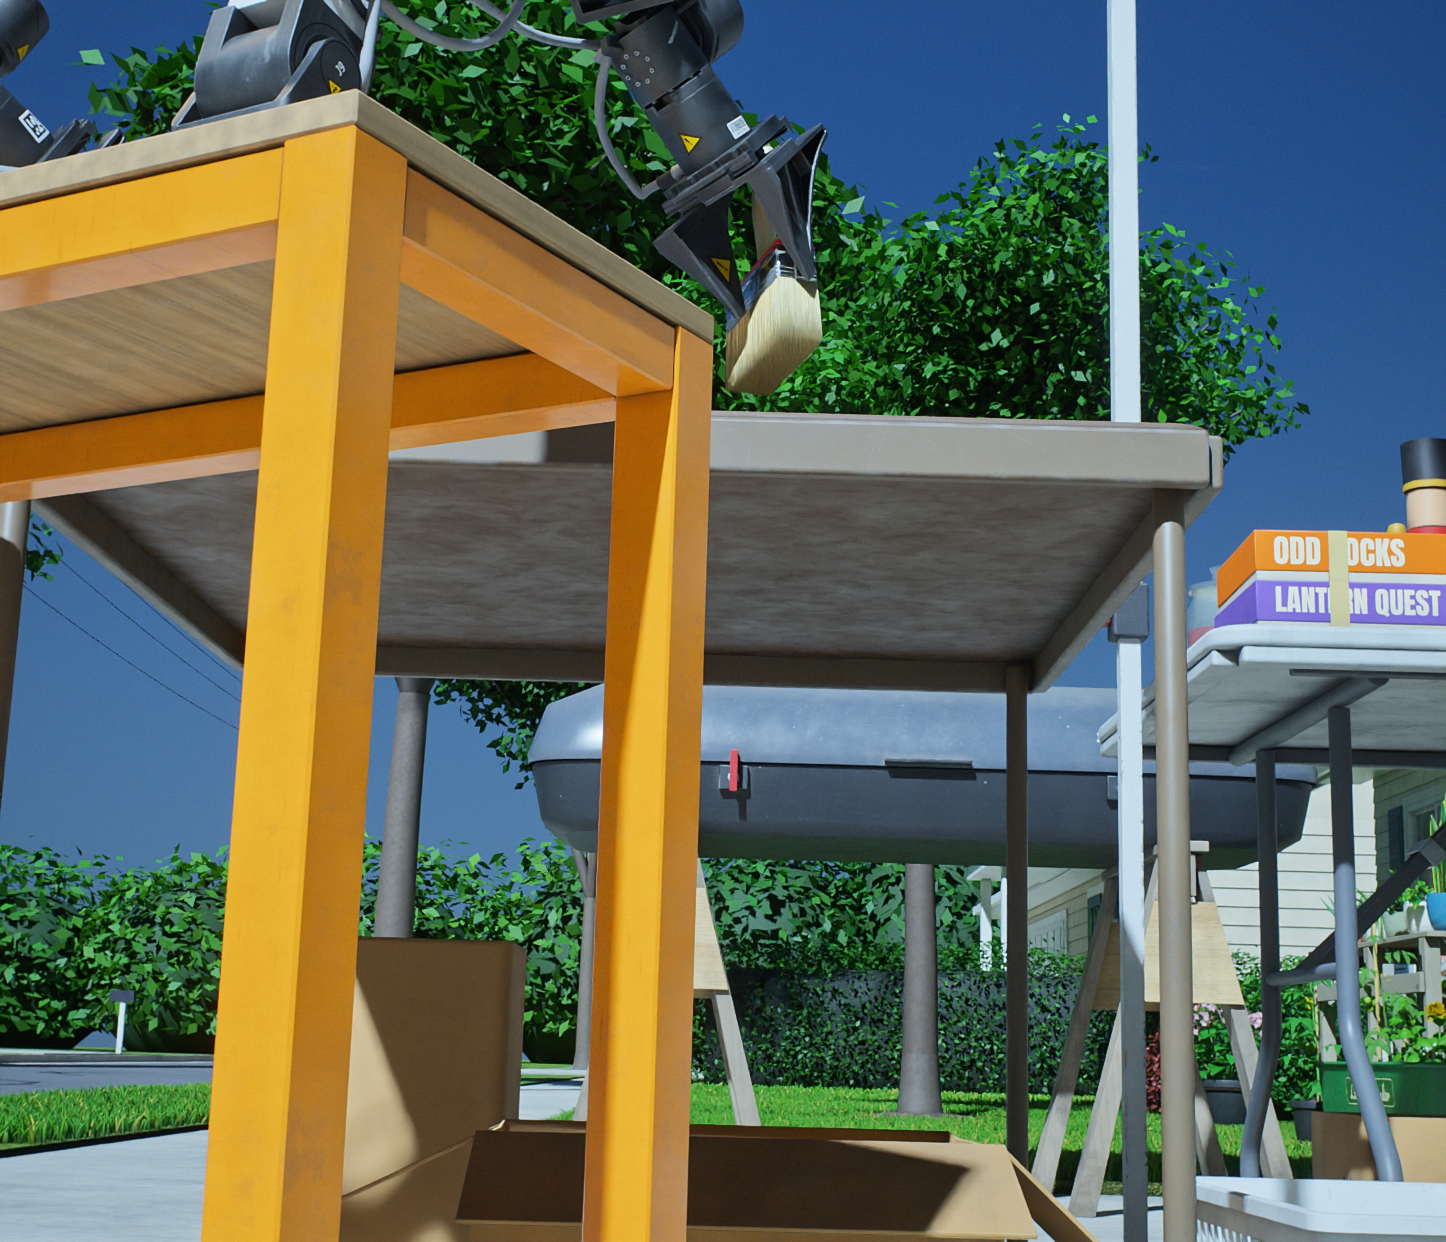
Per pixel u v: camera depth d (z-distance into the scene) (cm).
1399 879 252.7
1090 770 444.0
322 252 87.5
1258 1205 150.1
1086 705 451.3
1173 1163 137.6
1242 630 222.9
